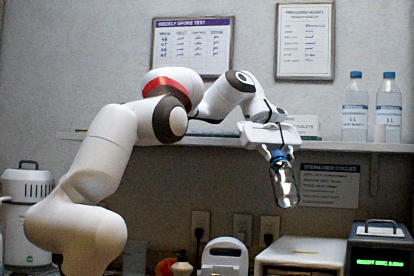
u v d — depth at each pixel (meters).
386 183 1.831
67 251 1.046
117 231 1.040
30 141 2.264
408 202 1.804
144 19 2.135
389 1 1.857
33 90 2.273
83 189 1.133
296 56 1.937
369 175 1.850
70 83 2.219
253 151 1.977
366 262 1.304
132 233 2.101
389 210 1.822
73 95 2.212
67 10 2.245
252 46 1.998
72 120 2.207
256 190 1.966
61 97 2.229
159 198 2.075
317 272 1.358
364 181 1.854
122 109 1.194
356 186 1.857
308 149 1.757
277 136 1.571
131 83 2.136
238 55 2.013
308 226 1.903
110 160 1.137
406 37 1.834
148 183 2.092
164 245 2.059
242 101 1.615
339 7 1.910
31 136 2.264
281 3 1.964
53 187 2.038
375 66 1.862
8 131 2.302
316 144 1.664
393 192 1.822
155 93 1.302
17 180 1.938
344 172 1.872
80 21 2.222
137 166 2.109
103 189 1.138
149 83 1.308
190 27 2.063
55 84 2.241
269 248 1.529
